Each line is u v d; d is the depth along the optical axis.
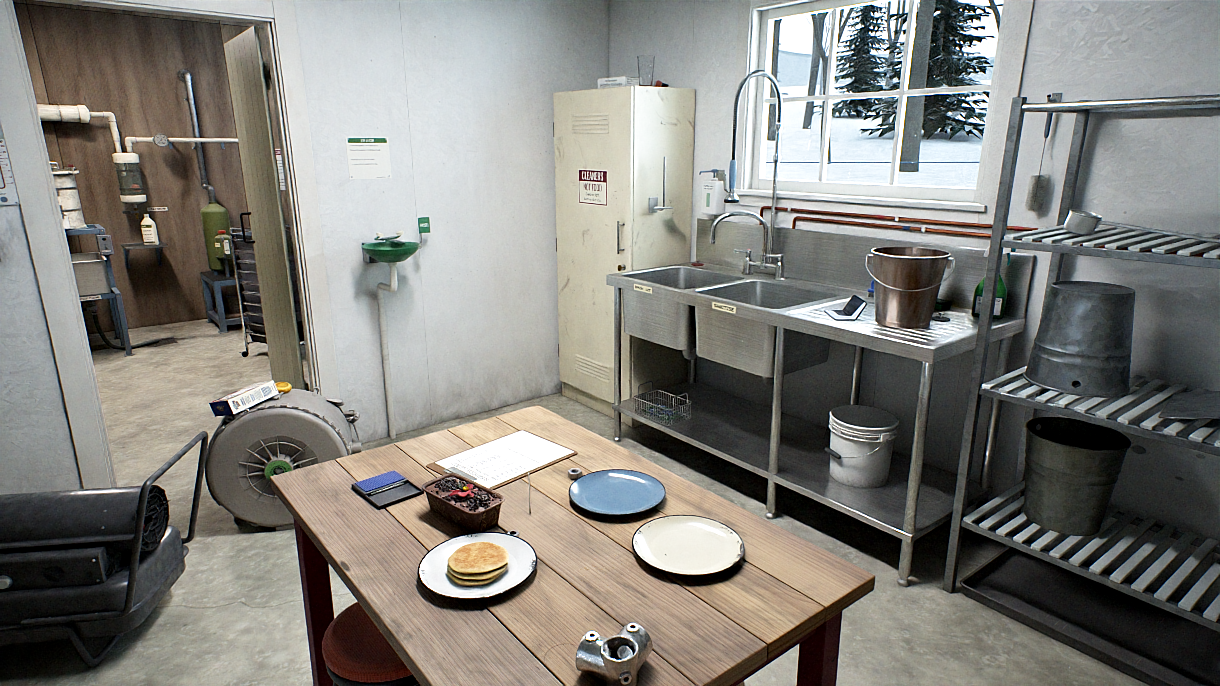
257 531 3.001
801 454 3.202
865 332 2.535
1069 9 2.475
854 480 2.898
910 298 2.559
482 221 4.017
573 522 1.562
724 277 3.646
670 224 3.897
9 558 2.178
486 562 1.365
